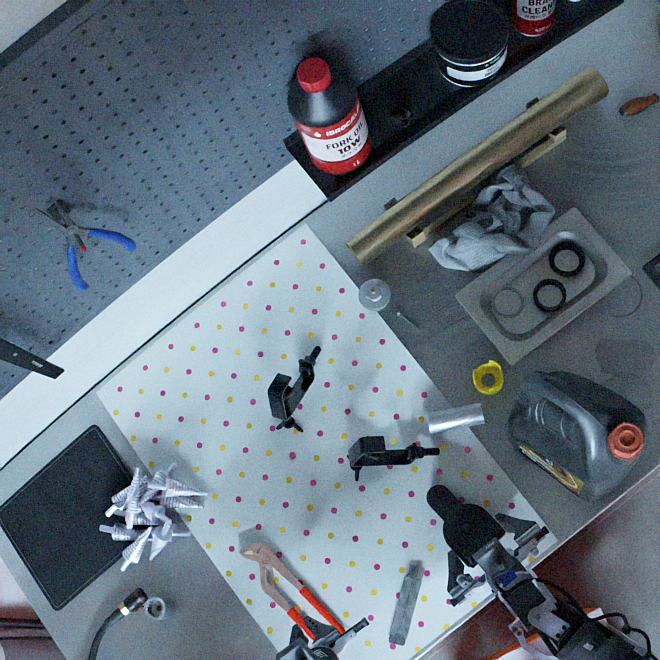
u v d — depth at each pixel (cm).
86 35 86.4
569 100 154.9
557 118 155.6
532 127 154.5
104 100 97.3
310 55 117.1
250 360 157.3
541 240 156.4
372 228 153.0
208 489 155.4
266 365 157.3
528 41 134.8
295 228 159.7
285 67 115.8
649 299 158.6
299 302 158.2
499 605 243.9
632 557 245.0
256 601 153.9
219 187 130.2
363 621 137.2
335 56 121.1
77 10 82.5
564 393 130.4
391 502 155.3
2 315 117.5
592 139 161.2
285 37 110.2
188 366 157.3
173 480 151.6
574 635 135.9
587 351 157.8
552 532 155.2
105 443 156.1
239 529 154.9
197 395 156.8
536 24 131.6
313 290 158.4
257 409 156.6
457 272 159.0
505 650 229.4
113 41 90.1
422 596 154.0
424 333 158.1
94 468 155.7
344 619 153.6
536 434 141.4
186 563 154.7
